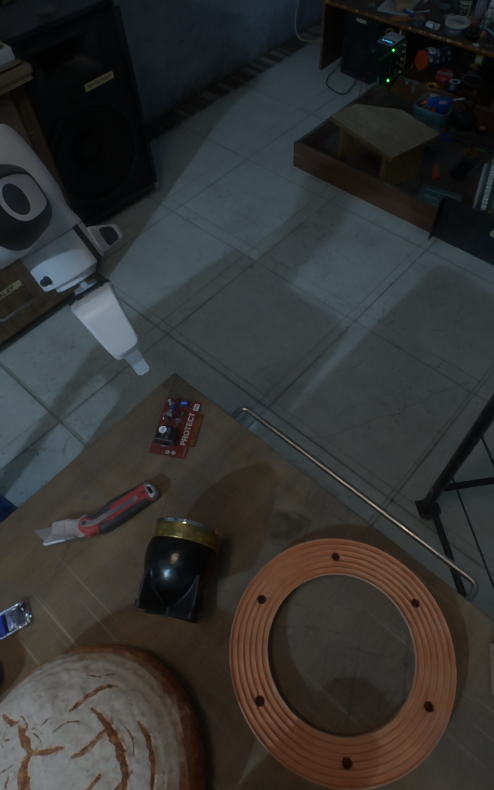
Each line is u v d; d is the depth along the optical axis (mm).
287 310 1988
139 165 2257
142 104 2614
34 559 671
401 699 572
